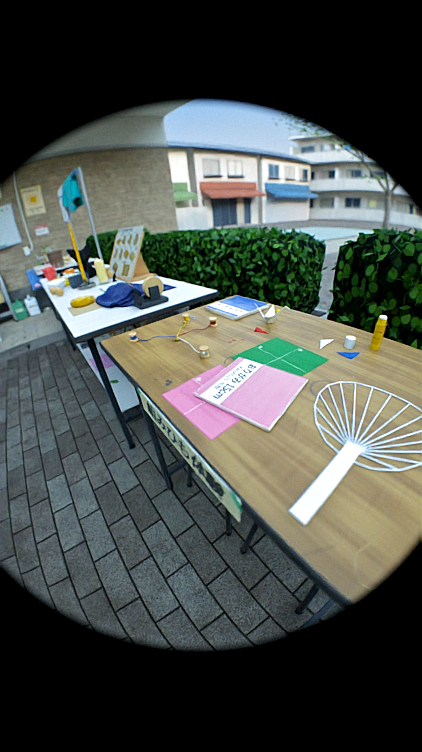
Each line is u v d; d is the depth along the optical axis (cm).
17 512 97.2
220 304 81.7
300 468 30.0
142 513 95.3
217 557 79.2
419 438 30.6
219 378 46.8
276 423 36.7
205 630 60.6
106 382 100.4
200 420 38.9
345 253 76.0
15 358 235.0
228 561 77.7
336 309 87.5
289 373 45.9
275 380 44.5
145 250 190.6
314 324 64.4
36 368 210.5
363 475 27.8
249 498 27.5
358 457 30.0
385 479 26.8
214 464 31.9
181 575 75.3
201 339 63.6
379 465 28.5
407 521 22.1
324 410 37.8
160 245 167.6
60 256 217.2
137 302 91.6
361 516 23.8
